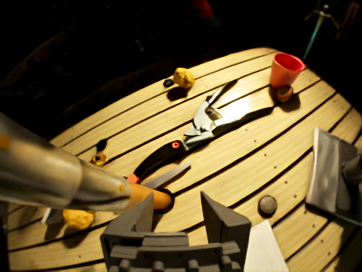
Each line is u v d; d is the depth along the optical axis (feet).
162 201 0.778
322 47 5.831
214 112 1.220
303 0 9.209
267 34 7.003
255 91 1.373
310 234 0.636
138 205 0.378
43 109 2.698
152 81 2.877
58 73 2.497
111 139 1.323
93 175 0.286
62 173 0.200
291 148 0.979
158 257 0.197
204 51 2.701
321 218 0.664
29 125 2.430
